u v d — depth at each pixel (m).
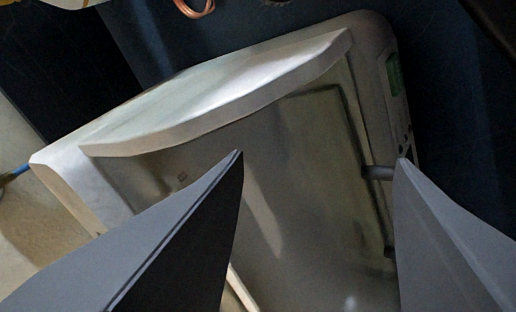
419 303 0.073
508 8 0.142
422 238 0.072
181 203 0.074
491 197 0.251
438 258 0.064
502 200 0.247
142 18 0.365
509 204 0.246
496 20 0.147
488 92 0.207
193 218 0.071
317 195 0.268
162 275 0.060
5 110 0.355
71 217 0.412
